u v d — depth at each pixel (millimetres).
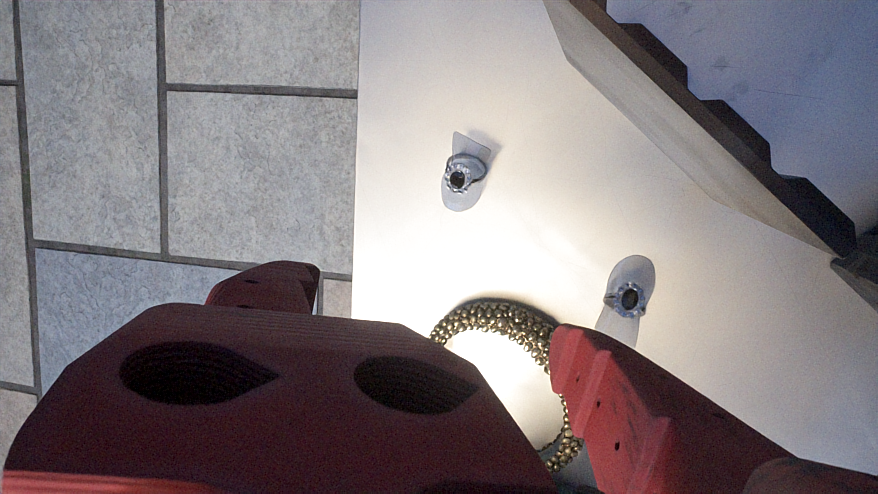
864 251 192
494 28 223
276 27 941
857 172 201
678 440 66
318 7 920
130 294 1080
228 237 1015
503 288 236
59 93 1055
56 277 1115
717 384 222
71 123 1058
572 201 225
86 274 1098
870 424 212
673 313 222
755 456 64
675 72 100
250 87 971
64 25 1032
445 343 244
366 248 247
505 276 235
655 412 70
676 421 69
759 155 99
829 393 213
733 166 108
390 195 242
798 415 217
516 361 239
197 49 979
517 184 229
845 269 193
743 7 202
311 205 970
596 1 101
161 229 1049
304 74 941
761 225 211
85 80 1038
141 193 1044
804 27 199
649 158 216
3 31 1064
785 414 218
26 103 1075
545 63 220
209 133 995
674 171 215
